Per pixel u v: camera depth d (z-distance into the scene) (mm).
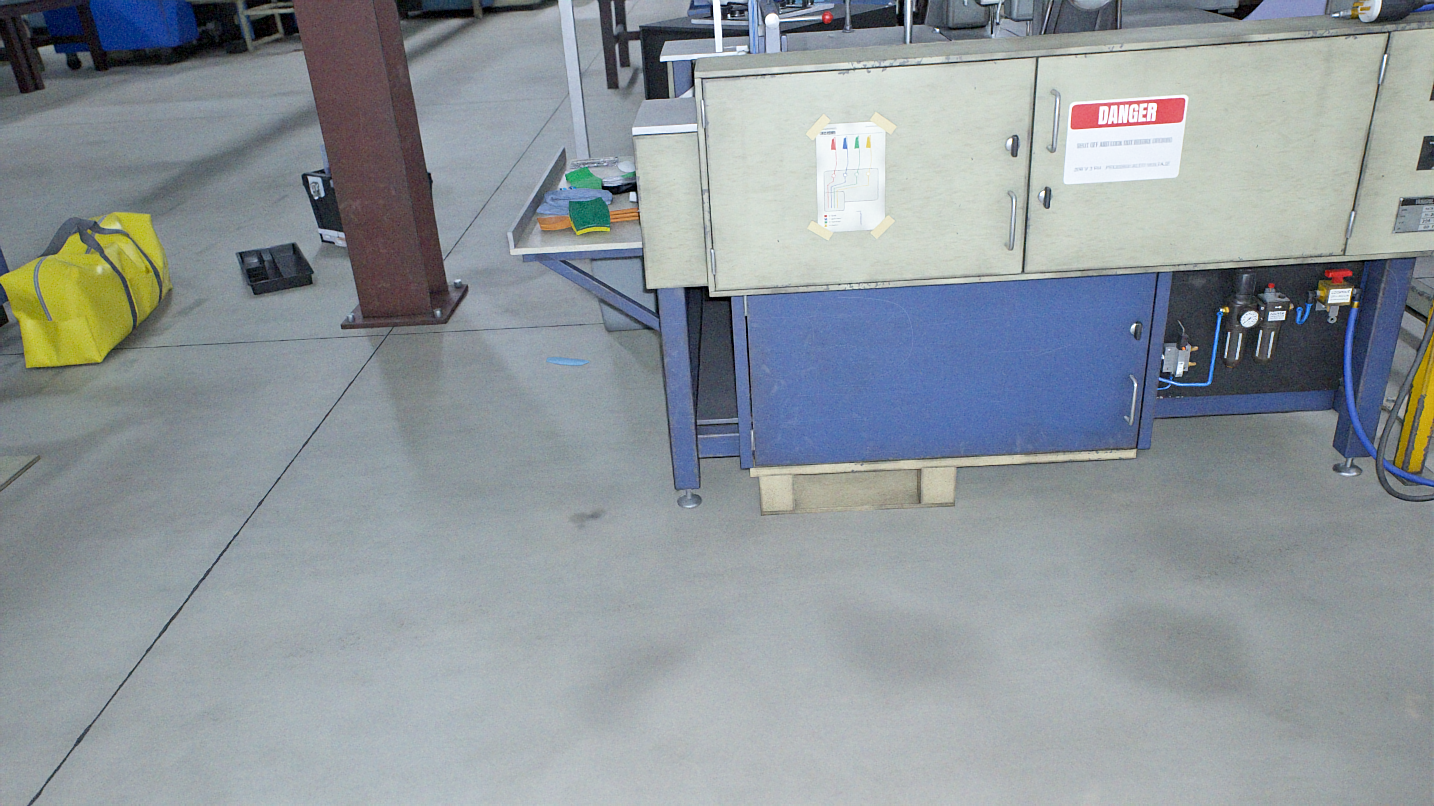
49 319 3574
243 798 1826
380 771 1860
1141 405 2408
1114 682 1950
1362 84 1957
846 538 2421
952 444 2444
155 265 4070
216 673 2129
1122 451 2449
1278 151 2009
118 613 2335
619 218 2663
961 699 1932
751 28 2372
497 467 2823
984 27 3177
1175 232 2075
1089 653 2024
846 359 2356
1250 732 1823
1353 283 2406
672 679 2026
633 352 3469
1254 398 2544
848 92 1966
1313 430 2740
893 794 1744
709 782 1790
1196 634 2056
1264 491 2496
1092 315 2309
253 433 3097
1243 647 2016
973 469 2664
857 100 1972
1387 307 2350
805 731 1883
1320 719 1842
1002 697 1931
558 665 2084
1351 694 1891
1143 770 1760
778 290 2130
